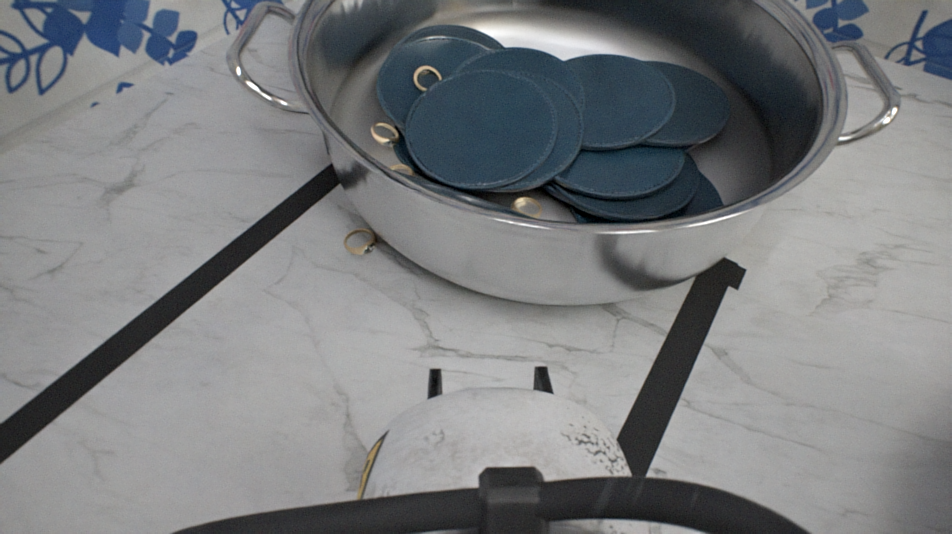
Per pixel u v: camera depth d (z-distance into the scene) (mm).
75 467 232
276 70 416
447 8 403
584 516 84
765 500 234
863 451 249
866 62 303
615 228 204
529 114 338
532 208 327
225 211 325
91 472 231
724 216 210
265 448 240
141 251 304
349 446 241
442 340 276
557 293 253
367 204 268
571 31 430
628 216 307
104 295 286
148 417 246
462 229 231
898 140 391
